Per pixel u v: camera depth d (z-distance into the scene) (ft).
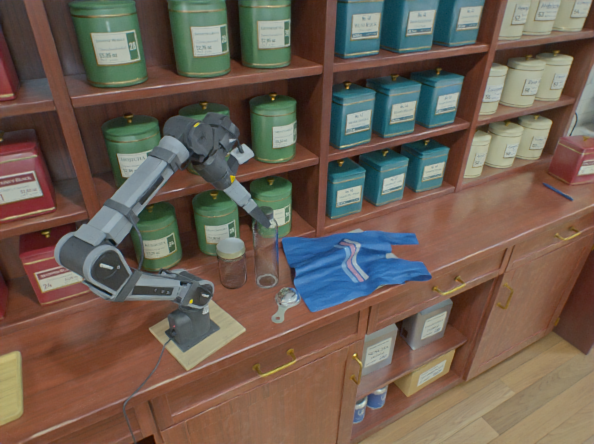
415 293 4.077
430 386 5.726
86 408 2.662
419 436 5.536
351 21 3.402
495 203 4.854
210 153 2.594
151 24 3.182
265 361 3.441
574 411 5.843
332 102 3.792
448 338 5.513
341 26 3.451
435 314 5.131
